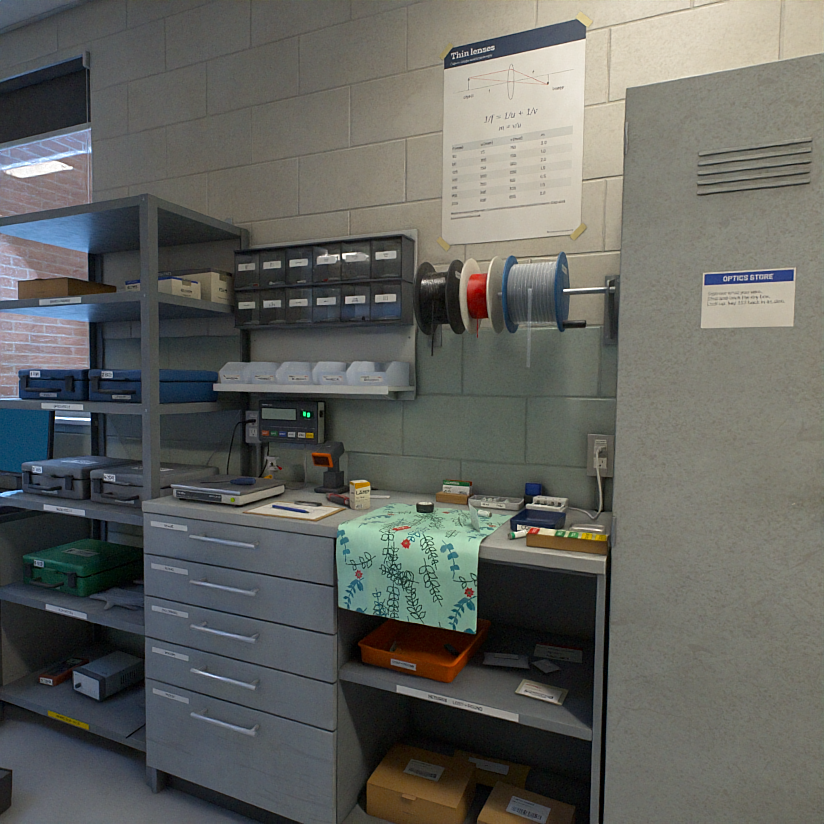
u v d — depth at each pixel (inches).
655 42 61.76
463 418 72.18
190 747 66.54
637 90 45.38
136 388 74.13
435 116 71.96
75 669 82.64
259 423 80.60
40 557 83.88
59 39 98.09
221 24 84.45
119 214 72.41
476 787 66.40
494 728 71.71
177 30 87.78
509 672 58.81
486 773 67.24
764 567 43.30
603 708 50.11
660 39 61.56
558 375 67.31
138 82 91.38
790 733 43.08
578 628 67.09
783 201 41.84
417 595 53.25
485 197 69.80
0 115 106.58
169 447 92.05
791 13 56.85
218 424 87.86
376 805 61.60
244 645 62.73
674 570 45.79
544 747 69.29
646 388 46.04
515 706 52.64
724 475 44.10
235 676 63.42
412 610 53.47
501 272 64.68
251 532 61.69
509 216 68.74
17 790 70.66
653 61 61.92
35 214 75.86
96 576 81.60
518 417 69.40
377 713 67.64
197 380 78.46
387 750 70.48
